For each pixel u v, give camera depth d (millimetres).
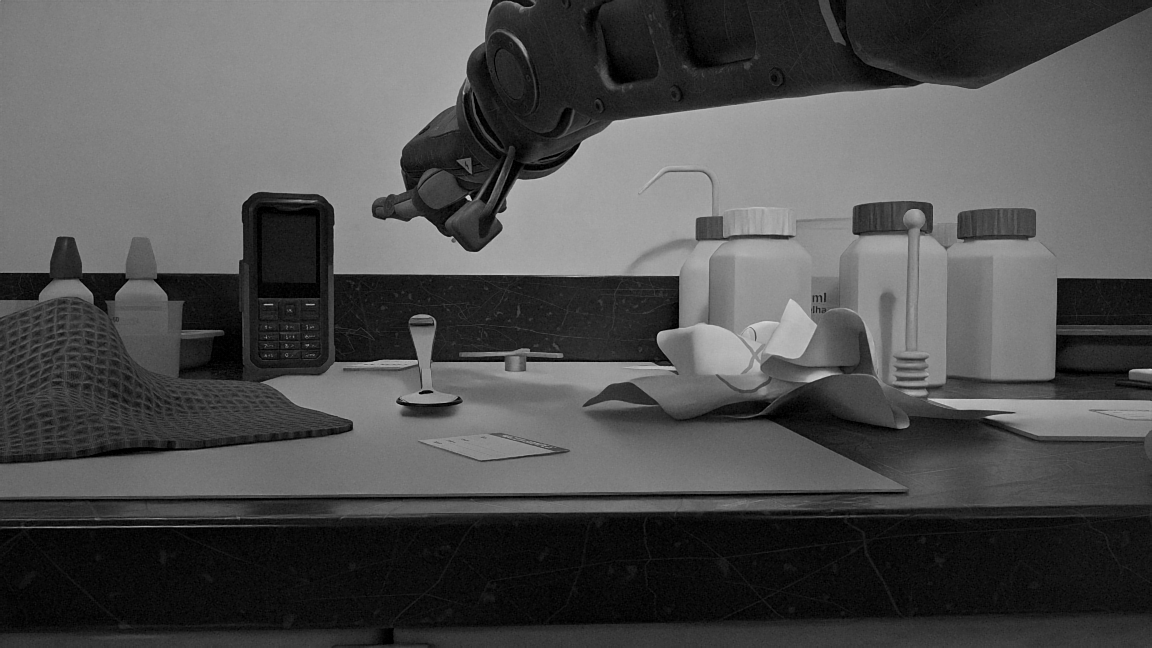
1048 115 846
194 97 797
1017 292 594
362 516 223
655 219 826
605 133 820
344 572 221
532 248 819
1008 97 843
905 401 377
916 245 510
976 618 246
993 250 593
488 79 394
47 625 217
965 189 843
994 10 196
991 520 231
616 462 291
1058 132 847
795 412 421
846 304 589
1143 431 357
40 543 217
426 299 796
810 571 229
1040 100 845
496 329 801
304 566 221
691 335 438
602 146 821
